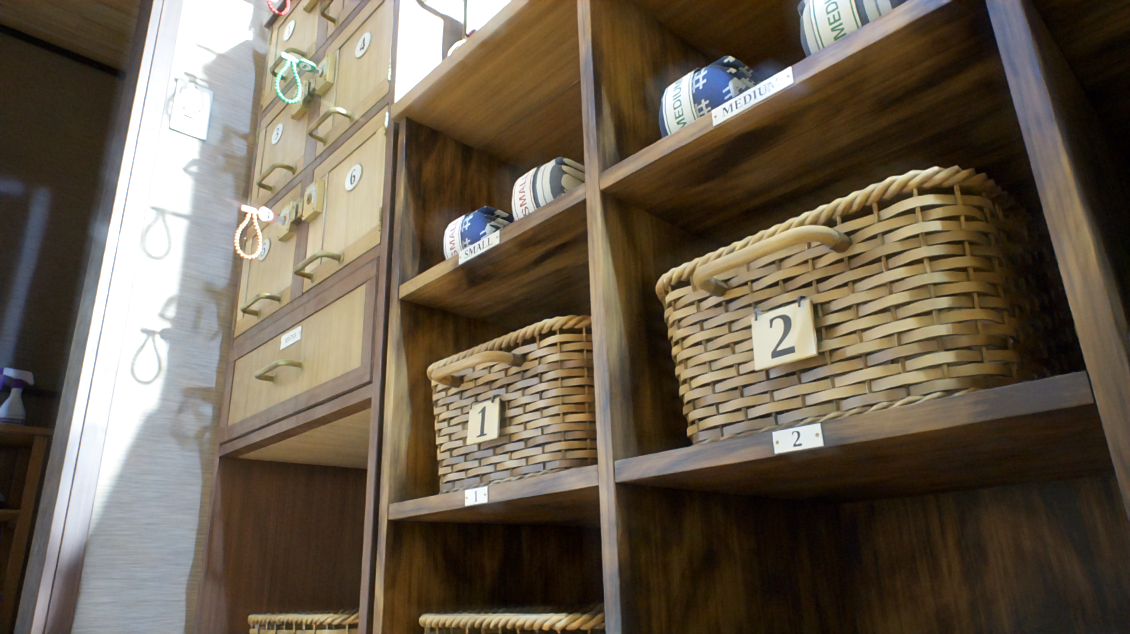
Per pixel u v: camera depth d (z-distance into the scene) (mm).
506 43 890
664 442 662
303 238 1198
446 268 862
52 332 2597
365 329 967
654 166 656
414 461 885
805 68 550
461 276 870
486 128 1053
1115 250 451
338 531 1389
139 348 1319
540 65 930
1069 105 480
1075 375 385
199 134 1495
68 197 2745
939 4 483
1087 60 540
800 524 789
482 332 1014
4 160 2631
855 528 842
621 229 700
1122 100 588
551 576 987
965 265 462
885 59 531
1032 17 463
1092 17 498
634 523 606
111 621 1185
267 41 1673
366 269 1002
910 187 480
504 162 1136
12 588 2108
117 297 1308
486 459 761
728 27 878
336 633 919
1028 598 707
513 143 1091
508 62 922
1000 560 731
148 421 1299
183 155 1468
